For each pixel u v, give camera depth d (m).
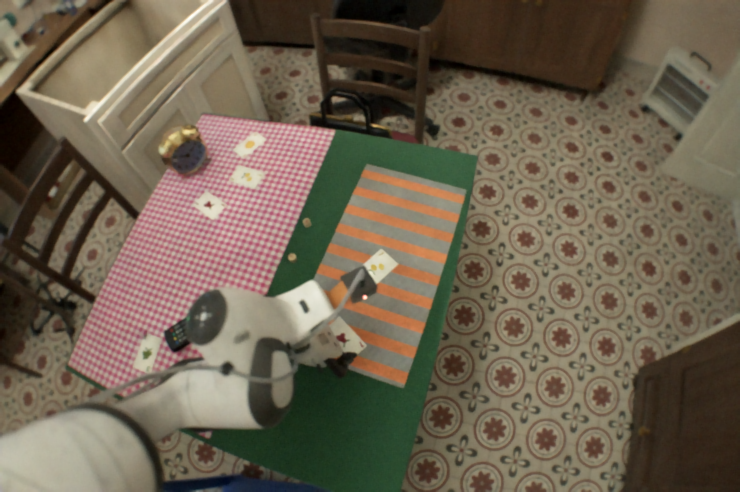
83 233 1.110
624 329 1.462
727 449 0.679
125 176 1.338
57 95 1.325
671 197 1.733
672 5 1.663
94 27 1.336
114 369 0.776
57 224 1.005
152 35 1.584
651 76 2.106
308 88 2.220
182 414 0.464
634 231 1.663
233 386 0.440
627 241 1.643
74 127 1.151
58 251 1.835
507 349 1.476
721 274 1.519
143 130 1.179
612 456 1.240
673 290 1.514
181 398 0.467
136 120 1.136
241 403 0.437
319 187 0.959
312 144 1.024
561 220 1.717
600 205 1.739
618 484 1.187
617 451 1.246
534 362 1.442
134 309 0.841
